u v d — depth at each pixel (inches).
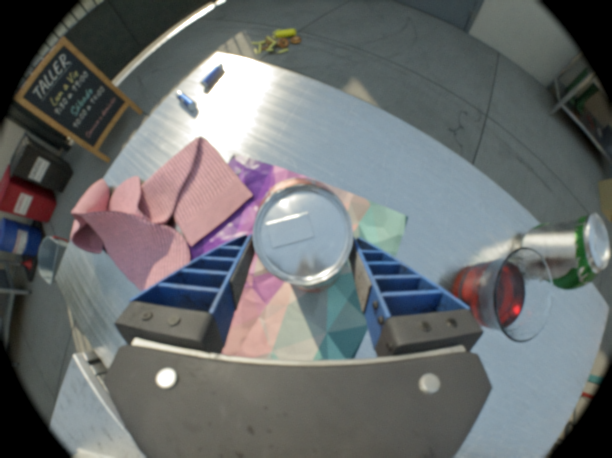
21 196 34.56
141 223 7.88
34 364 36.70
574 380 5.66
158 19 56.46
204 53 58.98
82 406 5.97
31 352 37.87
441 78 50.74
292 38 55.42
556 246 5.43
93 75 34.54
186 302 3.25
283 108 10.00
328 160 9.19
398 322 2.69
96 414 5.91
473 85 50.11
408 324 2.65
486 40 55.12
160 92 55.82
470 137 45.71
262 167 9.28
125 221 7.73
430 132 46.32
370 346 7.48
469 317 2.67
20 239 37.93
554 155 43.74
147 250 8.57
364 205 8.66
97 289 8.50
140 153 10.11
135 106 50.95
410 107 48.23
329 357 7.46
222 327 3.02
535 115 47.37
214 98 10.54
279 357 7.55
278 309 7.96
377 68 51.98
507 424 5.86
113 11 38.32
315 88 10.22
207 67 11.37
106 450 5.36
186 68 57.65
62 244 36.83
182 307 3.31
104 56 48.83
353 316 7.76
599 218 4.06
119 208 9.17
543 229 6.48
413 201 8.60
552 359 6.33
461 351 2.20
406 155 9.08
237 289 3.78
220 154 9.50
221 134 9.88
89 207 7.27
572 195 40.50
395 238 8.30
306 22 59.83
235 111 10.17
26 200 36.94
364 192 8.79
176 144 9.98
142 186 8.97
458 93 49.25
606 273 33.61
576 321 6.54
